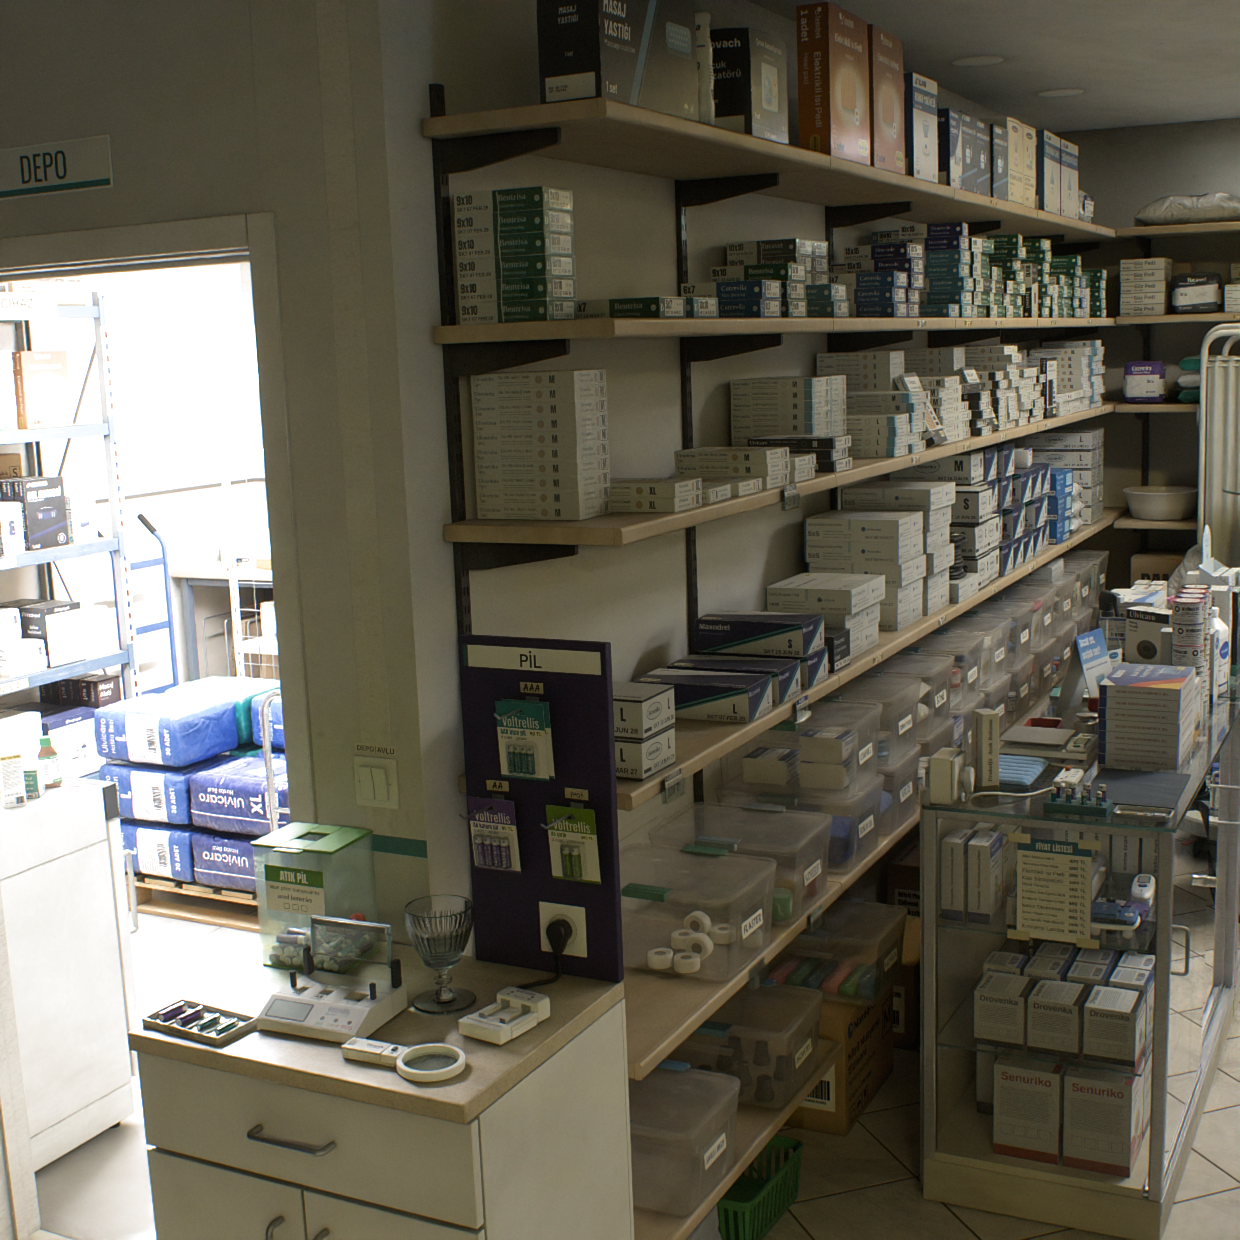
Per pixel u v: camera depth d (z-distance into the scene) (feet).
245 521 27.553
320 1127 7.351
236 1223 7.707
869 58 11.565
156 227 8.886
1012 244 15.614
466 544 8.881
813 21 10.773
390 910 8.987
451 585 8.902
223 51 8.540
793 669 10.606
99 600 24.619
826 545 13.012
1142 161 20.425
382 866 8.960
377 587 8.660
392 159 8.232
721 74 9.697
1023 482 16.266
